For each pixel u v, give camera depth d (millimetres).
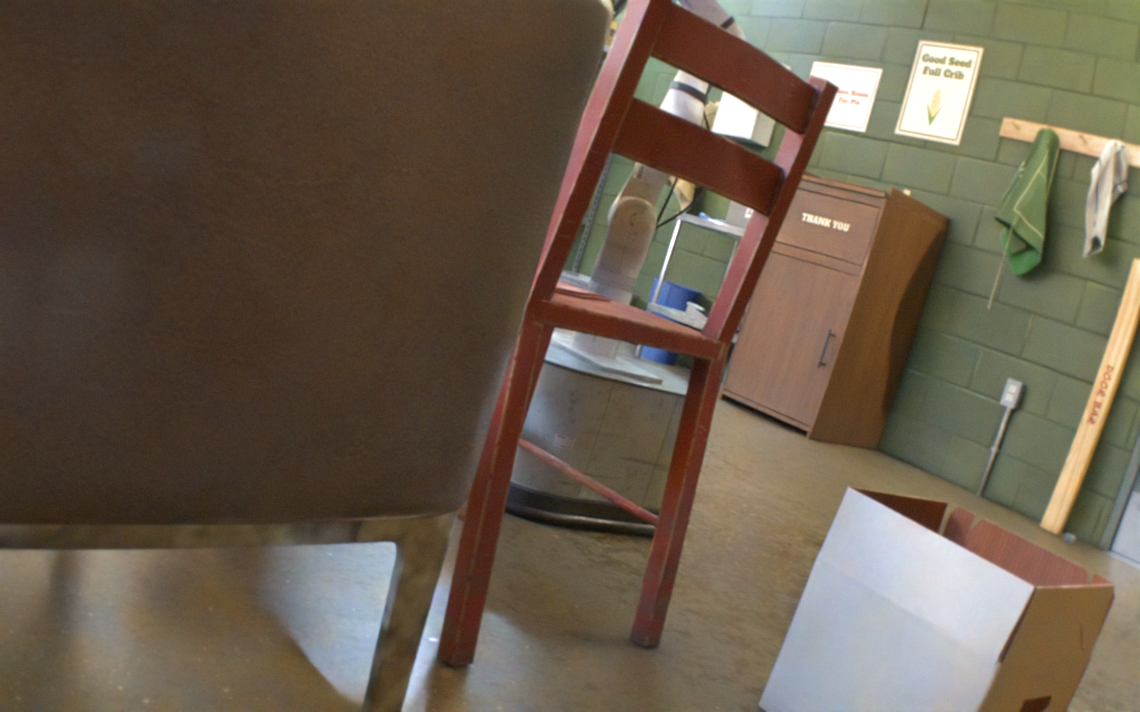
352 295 630
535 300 1148
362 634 1180
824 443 4158
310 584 1272
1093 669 1885
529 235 742
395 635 793
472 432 767
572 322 1193
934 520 1386
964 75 4315
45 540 534
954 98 4350
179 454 571
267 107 539
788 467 3297
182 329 545
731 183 1260
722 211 5429
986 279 4139
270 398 609
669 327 1331
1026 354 3943
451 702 1082
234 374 583
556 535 1819
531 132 706
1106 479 3576
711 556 1982
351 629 1183
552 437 1836
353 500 692
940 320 4300
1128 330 3523
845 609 1221
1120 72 3671
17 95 424
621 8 1766
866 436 4387
